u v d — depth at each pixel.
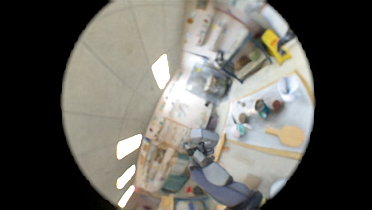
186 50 1.928
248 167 0.134
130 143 1.127
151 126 2.260
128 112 0.962
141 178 1.228
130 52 0.474
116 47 0.235
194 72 2.938
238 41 0.640
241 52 1.089
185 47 1.807
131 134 1.170
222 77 2.460
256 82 0.896
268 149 0.094
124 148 0.834
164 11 0.292
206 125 1.981
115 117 0.606
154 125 2.271
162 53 1.228
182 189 1.004
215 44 1.320
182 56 2.267
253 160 0.139
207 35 1.132
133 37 0.344
